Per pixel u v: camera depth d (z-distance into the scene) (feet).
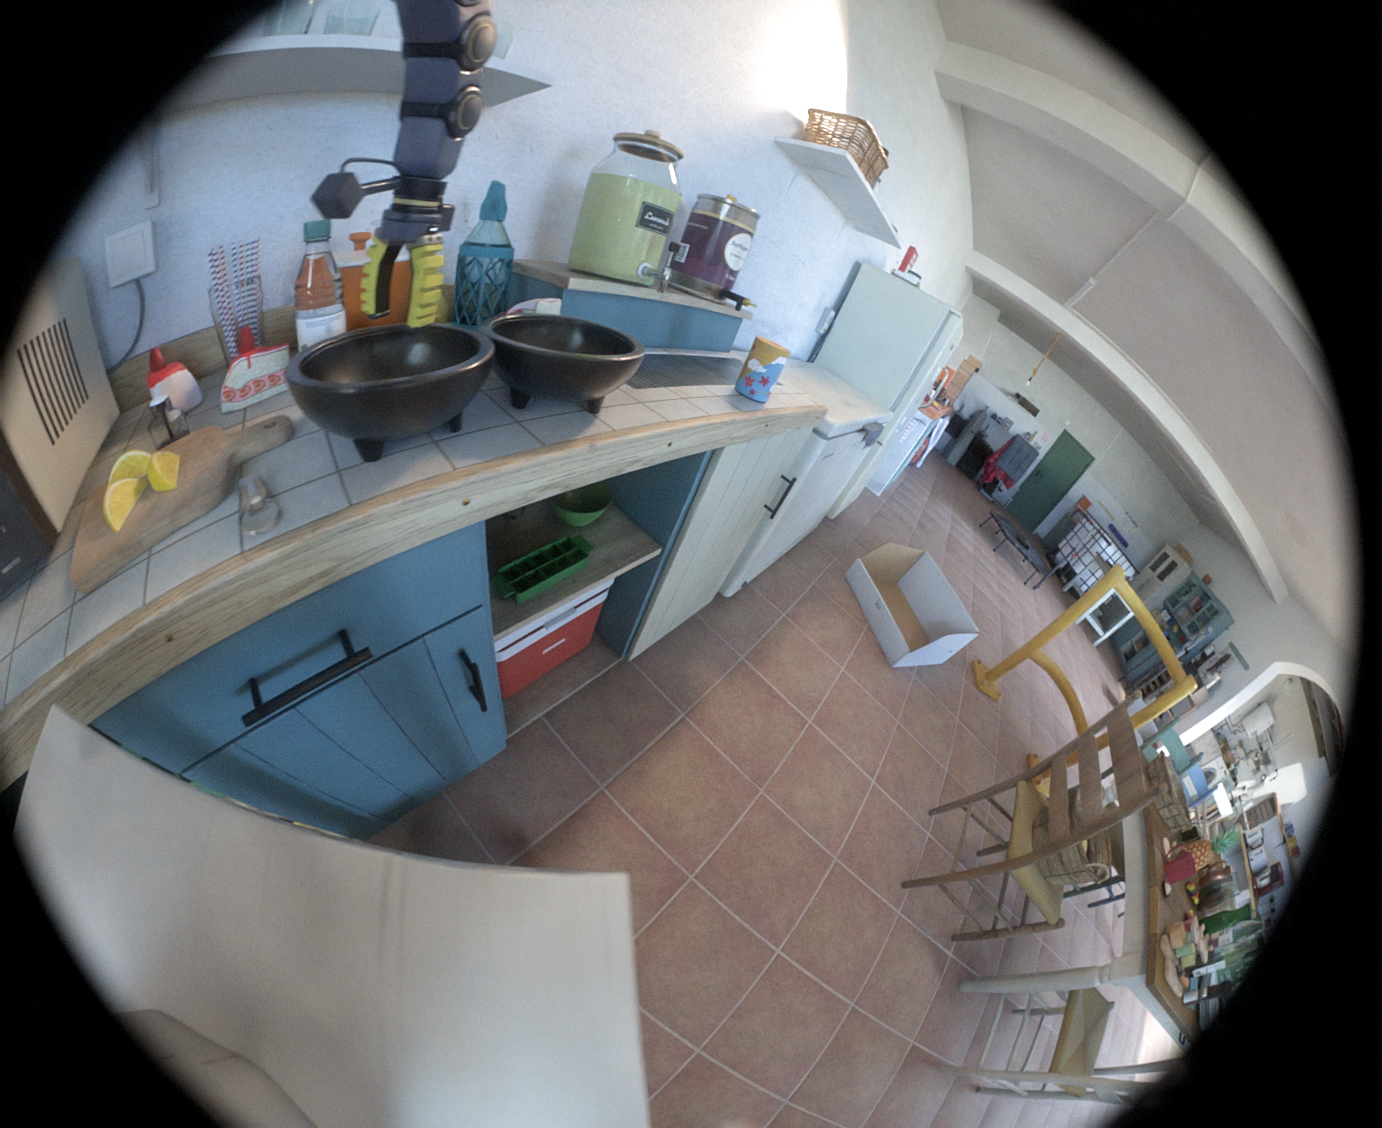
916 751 4.467
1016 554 13.086
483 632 1.640
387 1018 0.212
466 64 0.273
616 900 0.424
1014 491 18.394
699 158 2.049
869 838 3.464
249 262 0.741
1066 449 15.094
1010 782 2.903
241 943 0.175
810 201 3.123
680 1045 1.758
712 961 2.347
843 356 5.696
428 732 1.820
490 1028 0.253
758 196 2.713
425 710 1.665
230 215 0.552
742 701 4.280
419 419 0.873
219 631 0.581
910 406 5.488
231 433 0.806
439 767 2.219
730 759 3.758
